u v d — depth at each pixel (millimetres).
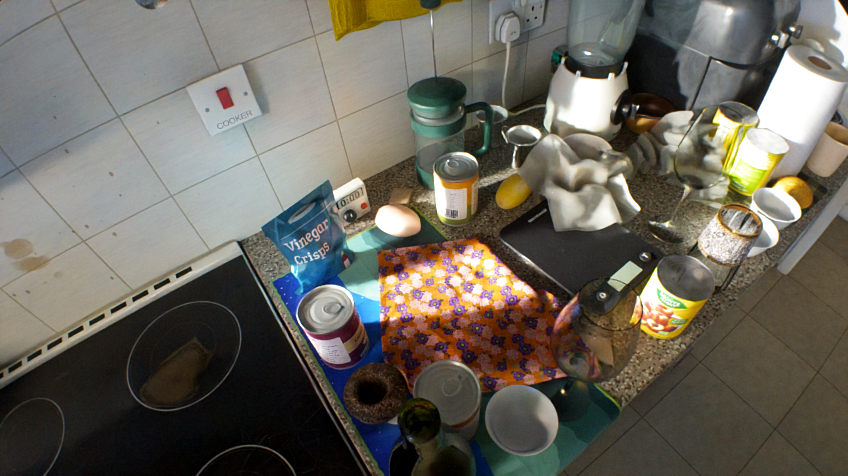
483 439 525
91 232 603
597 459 1302
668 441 1308
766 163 674
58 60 444
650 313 566
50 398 606
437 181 693
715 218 538
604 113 792
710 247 550
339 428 557
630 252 663
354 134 773
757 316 1545
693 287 518
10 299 581
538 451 460
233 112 612
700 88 787
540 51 902
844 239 1724
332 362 584
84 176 548
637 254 659
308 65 640
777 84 657
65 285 627
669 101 852
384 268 707
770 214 691
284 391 589
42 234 558
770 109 684
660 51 819
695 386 1409
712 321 594
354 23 581
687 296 511
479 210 775
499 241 724
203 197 681
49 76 448
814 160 752
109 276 666
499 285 654
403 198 802
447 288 671
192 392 598
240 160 678
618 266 648
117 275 674
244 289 709
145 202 627
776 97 665
